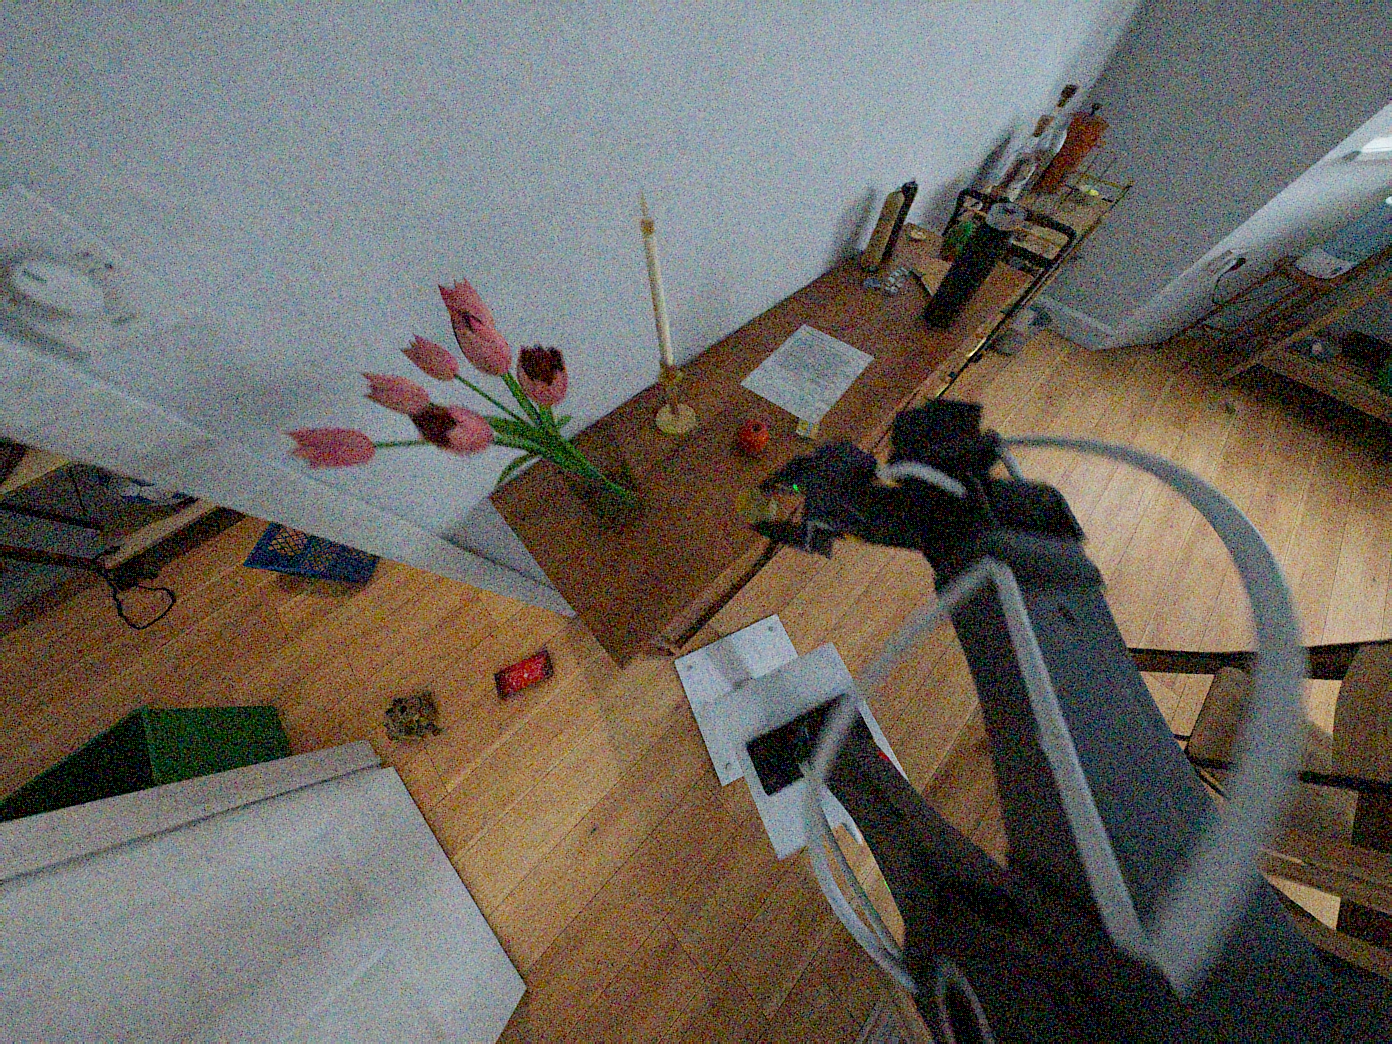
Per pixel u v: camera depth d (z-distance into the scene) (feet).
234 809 2.461
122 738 2.932
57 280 0.683
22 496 3.848
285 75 0.746
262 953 2.000
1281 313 5.716
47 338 0.752
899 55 1.921
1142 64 4.210
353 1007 2.105
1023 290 6.306
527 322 1.533
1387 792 1.580
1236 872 0.237
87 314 0.756
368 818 3.006
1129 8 3.621
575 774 3.595
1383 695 1.784
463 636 4.199
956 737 3.714
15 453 3.450
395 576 4.529
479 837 3.361
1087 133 3.440
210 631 4.222
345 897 2.499
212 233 0.817
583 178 1.298
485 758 3.653
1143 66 4.214
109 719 3.791
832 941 3.031
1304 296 5.555
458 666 4.052
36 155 0.622
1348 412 5.731
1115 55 4.301
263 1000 1.846
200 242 0.813
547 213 1.297
